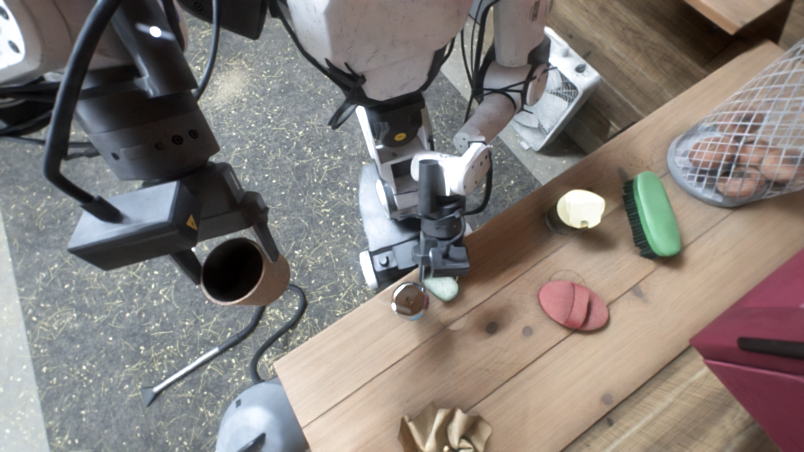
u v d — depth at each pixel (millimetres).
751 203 711
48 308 1632
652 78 1223
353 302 1560
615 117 1459
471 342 649
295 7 374
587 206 614
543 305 643
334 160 1824
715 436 429
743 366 234
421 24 417
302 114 1940
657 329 638
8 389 1515
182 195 225
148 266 1677
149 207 210
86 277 1676
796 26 836
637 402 581
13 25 179
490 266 697
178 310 1593
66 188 179
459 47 2044
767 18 873
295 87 2010
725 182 689
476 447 560
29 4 178
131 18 203
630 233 704
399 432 561
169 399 1463
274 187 1788
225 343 1491
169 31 222
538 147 1696
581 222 627
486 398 615
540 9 488
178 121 251
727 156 643
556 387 615
